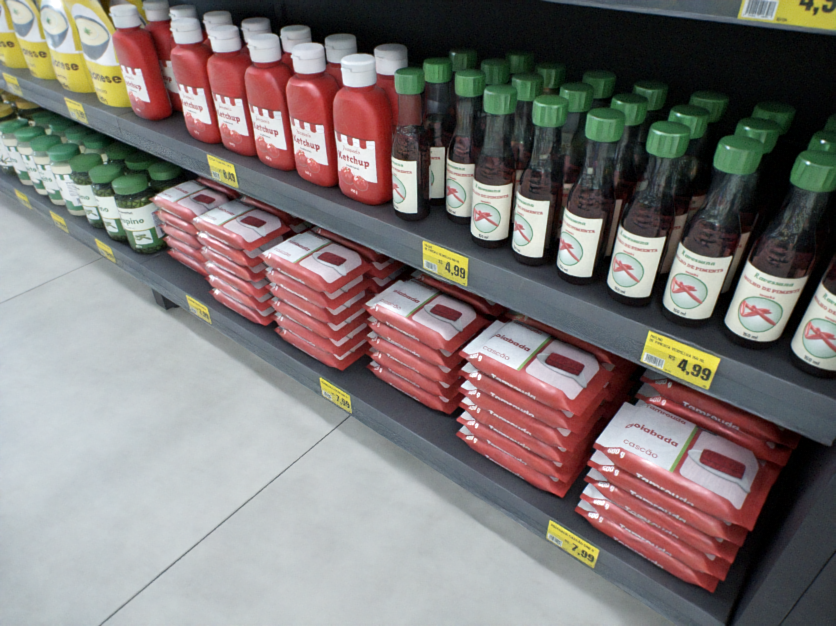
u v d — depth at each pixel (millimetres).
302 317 934
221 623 777
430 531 875
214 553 855
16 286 1403
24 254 1516
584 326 622
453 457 818
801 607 546
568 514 744
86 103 1135
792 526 544
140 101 1032
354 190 780
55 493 942
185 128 1020
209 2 1384
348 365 951
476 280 691
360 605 791
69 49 1136
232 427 1042
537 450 729
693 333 564
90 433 1039
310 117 769
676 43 804
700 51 791
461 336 814
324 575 825
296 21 1236
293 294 926
